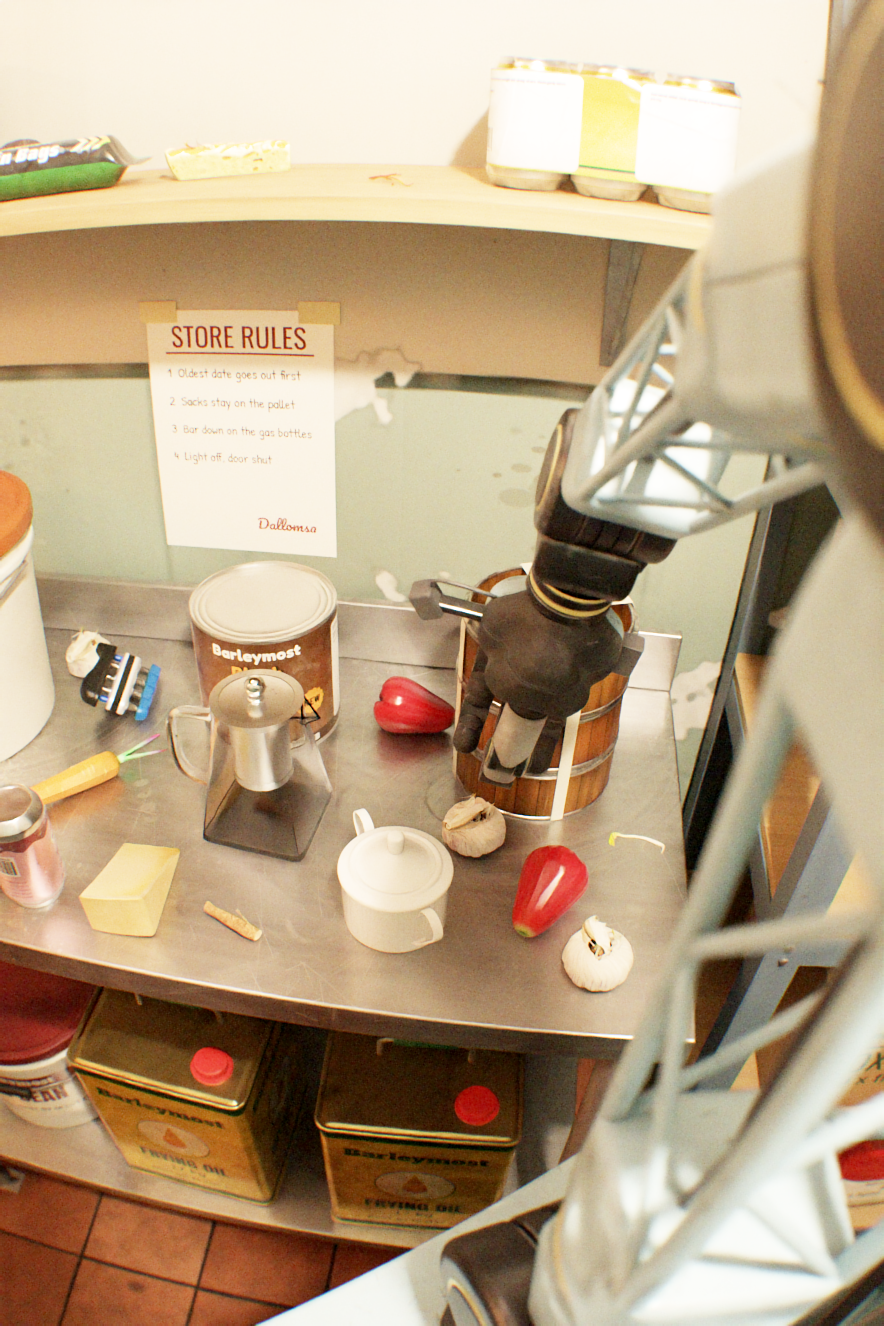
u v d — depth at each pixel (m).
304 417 1.006
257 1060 1.065
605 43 0.727
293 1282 1.281
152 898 0.799
